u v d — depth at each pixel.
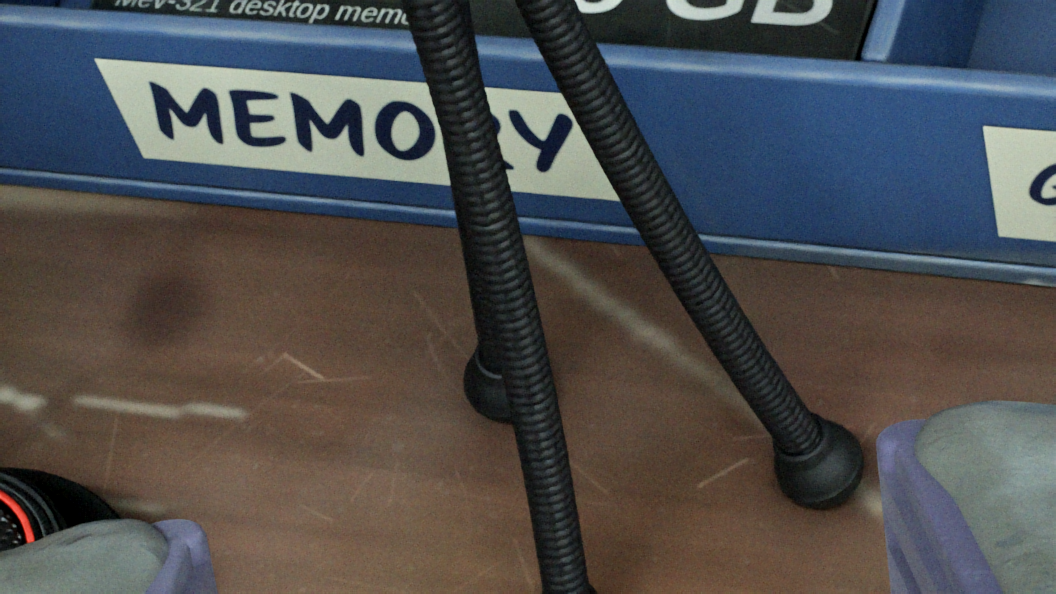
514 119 0.366
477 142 0.283
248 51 0.373
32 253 0.410
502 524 0.355
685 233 0.304
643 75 0.350
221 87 0.381
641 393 0.364
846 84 0.339
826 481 0.336
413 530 0.358
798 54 0.384
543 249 0.385
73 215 0.413
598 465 0.358
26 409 0.389
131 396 0.386
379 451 0.368
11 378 0.394
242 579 0.359
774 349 0.363
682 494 0.351
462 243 0.332
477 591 0.349
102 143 0.403
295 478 0.369
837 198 0.358
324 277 0.392
